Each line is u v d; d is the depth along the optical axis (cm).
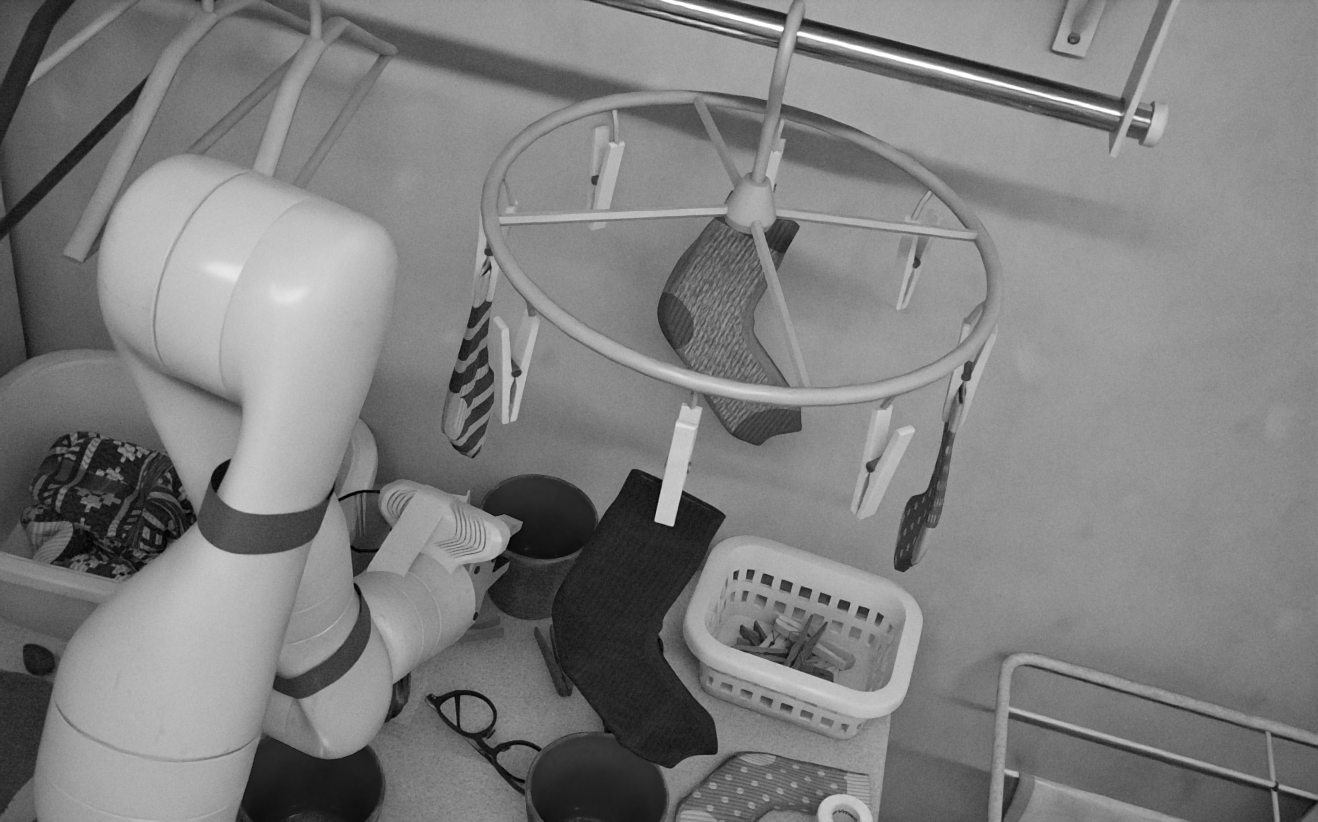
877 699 124.7
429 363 136.5
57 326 143.2
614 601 86.4
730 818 122.5
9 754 114.7
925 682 148.9
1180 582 134.3
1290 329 116.4
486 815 120.1
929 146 113.1
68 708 63.9
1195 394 121.8
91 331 142.7
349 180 125.9
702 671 131.0
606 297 127.9
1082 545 134.0
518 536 139.5
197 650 62.4
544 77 116.1
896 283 100.3
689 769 126.7
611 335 130.3
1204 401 122.0
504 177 89.2
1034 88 78.5
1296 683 138.9
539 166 121.2
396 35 116.5
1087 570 135.7
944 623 143.4
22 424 133.1
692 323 112.5
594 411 136.0
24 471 134.3
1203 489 127.5
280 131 82.5
